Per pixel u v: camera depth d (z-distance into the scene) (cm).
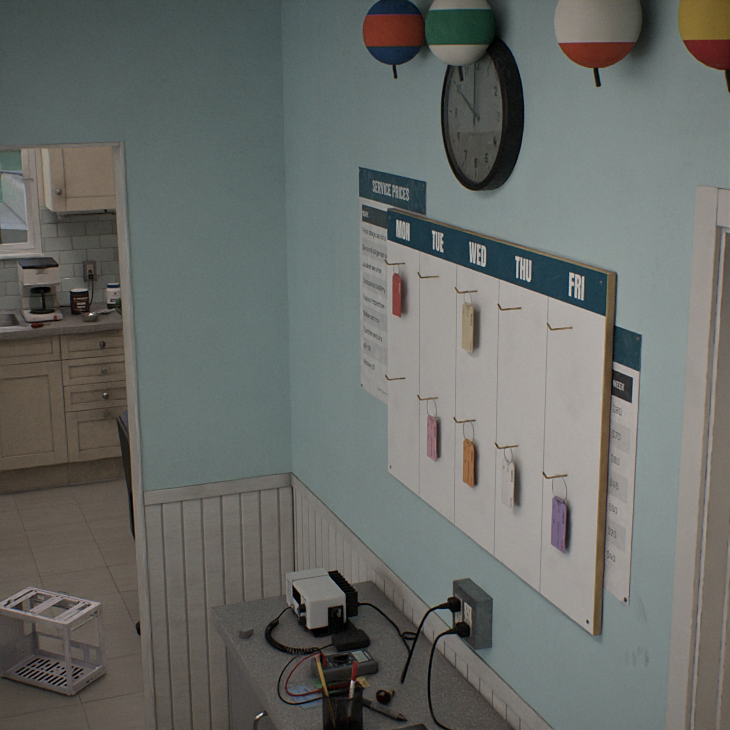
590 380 215.7
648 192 197.2
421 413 287.9
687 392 190.7
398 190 292.3
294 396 387.1
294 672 286.1
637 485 208.5
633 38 188.9
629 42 188.8
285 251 379.6
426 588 300.6
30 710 449.2
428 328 279.3
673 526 199.7
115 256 713.9
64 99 346.0
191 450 383.3
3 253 695.8
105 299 717.5
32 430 663.8
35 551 593.5
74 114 347.9
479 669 274.3
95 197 669.7
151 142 357.4
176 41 353.4
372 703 269.2
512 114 231.5
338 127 326.7
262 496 395.7
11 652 477.8
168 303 370.0
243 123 365.8
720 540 192.9
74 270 707.4
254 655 294.4
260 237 375.7
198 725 406.0
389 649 296.8
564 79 217.8
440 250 269.1
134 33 348.7
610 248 209.2
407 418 296.3
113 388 674.6
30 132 344.7
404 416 297.9
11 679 471.7
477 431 260.5
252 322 380.9
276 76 366.1
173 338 373.0
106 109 350.7
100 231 707.5
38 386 659.6
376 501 327.3
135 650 493.8
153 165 359.1
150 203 361.3
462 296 261.0
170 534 387.2
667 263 194.2
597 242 212.8
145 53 351.0
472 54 233.9
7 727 438.0
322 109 337.1
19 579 561.8
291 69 358.6
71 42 343.2
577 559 226.1
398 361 298.1
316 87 339.9
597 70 193.6
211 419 383.3
